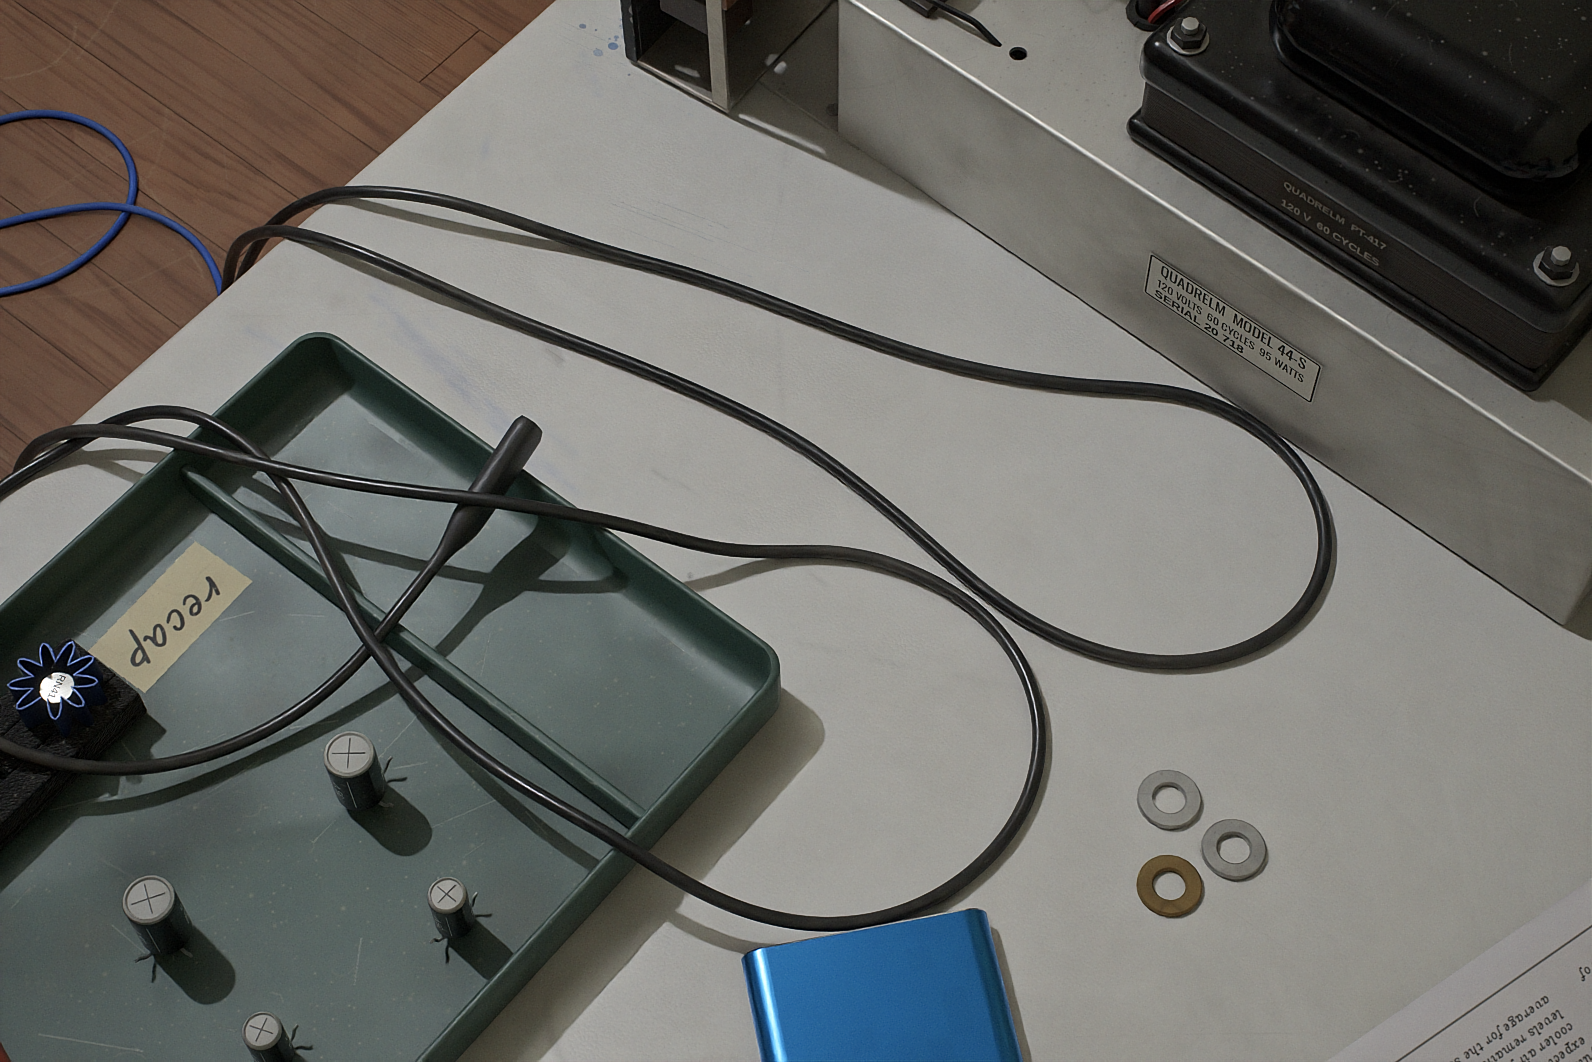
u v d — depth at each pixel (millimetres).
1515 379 576
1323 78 576
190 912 574
